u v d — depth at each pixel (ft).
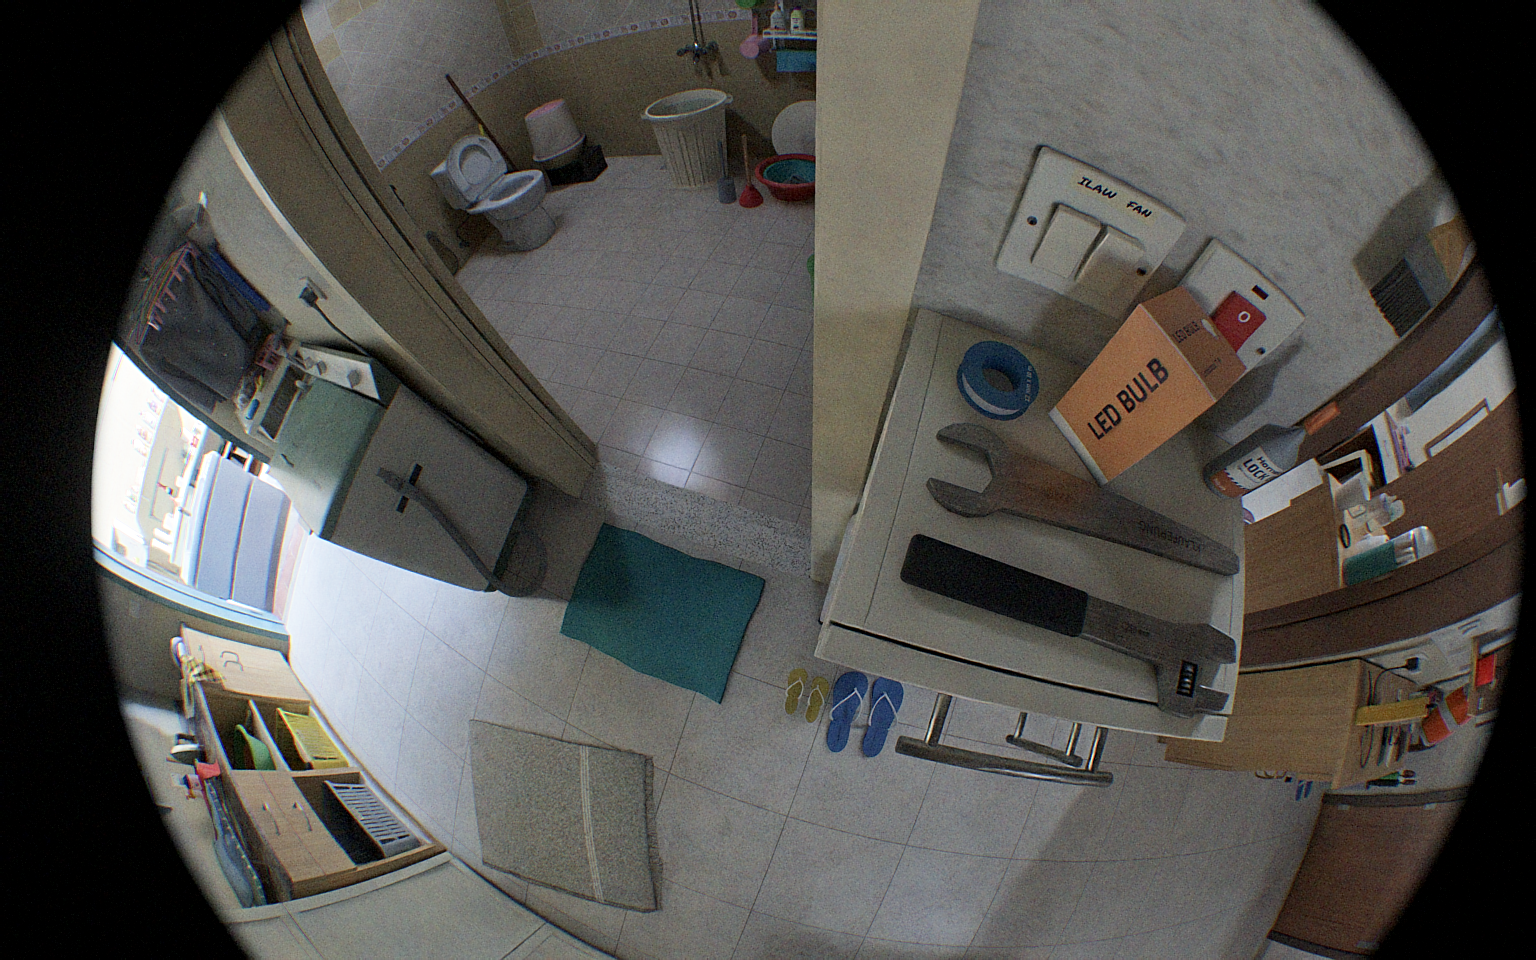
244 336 1.946
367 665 4.149
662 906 3.470
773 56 4.995
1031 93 0.399
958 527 0.768
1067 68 0.331
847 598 0.730
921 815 3.875
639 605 4.561
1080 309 0.752
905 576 0.709
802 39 4.576
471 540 3.847
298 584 4.450
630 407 5.359
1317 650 1.805
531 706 4.179
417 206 4.777
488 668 4.289
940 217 0.692
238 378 2.042
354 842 2.668
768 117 6.331
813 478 2.098
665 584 4.640
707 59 5.159
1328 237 0.258
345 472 2.140
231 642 2.462
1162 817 3.603
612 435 5.234
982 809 3.867
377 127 2.808
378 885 1.795
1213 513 0.776
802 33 4.328
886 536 0.763
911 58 0.402
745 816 3.886
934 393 0.854
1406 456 2.461
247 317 1.876
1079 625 0.671
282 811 1.383
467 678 4.231
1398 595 1.009
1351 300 0.301
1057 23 0.268
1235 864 3.061
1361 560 1.614
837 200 0.709
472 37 3.122
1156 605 0.714
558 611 4.541
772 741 4.153
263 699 2.498
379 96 2.356
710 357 5.585
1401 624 0.914
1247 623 2.819
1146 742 3.976
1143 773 3.846
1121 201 0.476
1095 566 0.742
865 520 0.772
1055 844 3.655
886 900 3.541
